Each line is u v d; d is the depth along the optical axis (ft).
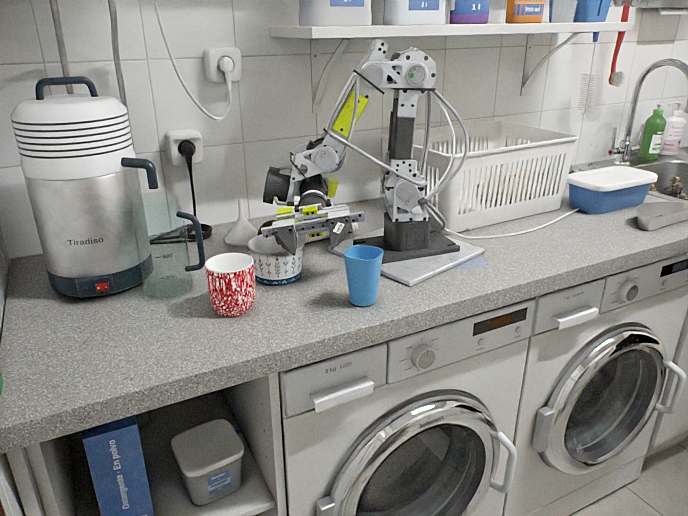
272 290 3.450
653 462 6.052
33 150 2.987
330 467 3.552
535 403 4.382
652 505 5.520
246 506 3.471
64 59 3.565
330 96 4.640
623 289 4.295
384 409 3.593
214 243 4.192
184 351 2.818
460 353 3.724
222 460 3.394
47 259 3.305
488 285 3.490
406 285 3.500
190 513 3.426
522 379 4.226
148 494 3.238
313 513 3.633
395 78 3.388
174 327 3.041
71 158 3.002
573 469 4.734
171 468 3.772
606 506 5.512
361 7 3.889
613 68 5.804
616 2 5.748
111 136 3.103
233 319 3.117
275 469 3.367
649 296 4.575
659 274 4.522
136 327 3.045
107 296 3.393
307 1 3.759
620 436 5.035
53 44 3.610
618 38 5.672
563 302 4.055
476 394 3.988
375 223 4.577
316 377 3.207
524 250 4.015
